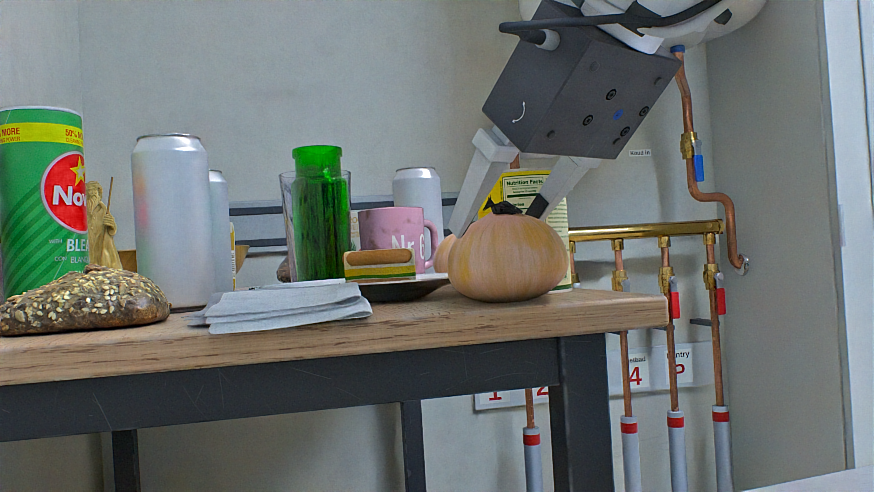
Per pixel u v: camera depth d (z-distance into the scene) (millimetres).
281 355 418
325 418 1316
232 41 1299
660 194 1461
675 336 1460
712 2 376
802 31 1202
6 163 560
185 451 1266
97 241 813
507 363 488
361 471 1327
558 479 509
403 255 607
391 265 613
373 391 469
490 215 496
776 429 1331
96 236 812
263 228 1291
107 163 1252
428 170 941
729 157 1428
